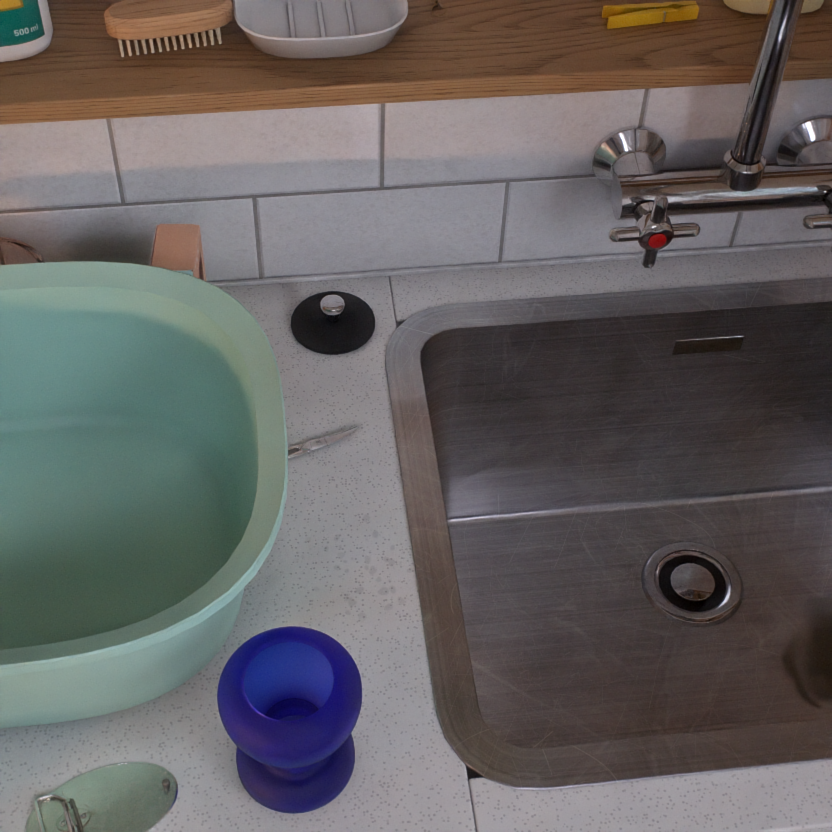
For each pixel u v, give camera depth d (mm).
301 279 1142
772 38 950
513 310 1127
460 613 940
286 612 940
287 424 1046
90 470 1008
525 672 1203
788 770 874
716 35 1043
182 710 890
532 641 1224
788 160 1101
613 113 1055
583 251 1164
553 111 1046
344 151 1051
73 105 974
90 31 1025
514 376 1166
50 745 872
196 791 855
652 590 1258
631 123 1065
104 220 1073
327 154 1051
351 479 1014
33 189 1042
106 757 868
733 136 1087
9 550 961
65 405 1027
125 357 997
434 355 1126
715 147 1094
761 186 1051
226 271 1131
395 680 908
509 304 1132
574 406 1205
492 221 1125
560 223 1136
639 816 852
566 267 1164
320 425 1046
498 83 1005
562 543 1292
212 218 1085
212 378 973
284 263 1132
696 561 1283
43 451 1018
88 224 1075
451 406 1184
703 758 876
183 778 860
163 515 984
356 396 1066
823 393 1234
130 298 961
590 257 1167
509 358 1148
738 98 1059
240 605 922
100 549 964
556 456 1255
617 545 1293
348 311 1113
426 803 854
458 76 1001
